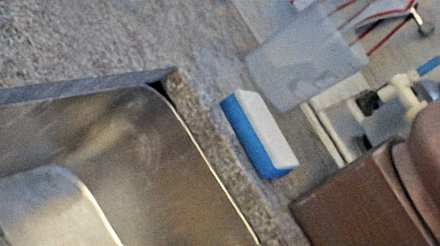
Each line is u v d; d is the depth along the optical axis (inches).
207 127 39.28
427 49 85.56
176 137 39.72
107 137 39.84
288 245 38.65
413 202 40.14
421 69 42.39
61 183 39.58
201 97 39.68
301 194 43.71
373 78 87.53
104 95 35.45
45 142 35.79
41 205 37.30
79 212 39.47
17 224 35.15
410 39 85.98
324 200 40.31
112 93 36.05
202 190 39.56
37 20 30.50
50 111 32.17
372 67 87.45
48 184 38.65
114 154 40.34
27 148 34.69
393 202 39.30
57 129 35.22
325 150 52.00
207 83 41.40
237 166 39.02
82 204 40.06
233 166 39.08
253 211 39.01
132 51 36.01
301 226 40.82
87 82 31.93
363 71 87.78
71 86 31.04
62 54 30.63
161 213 40.13
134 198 40.42
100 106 36.65
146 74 36.95
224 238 39.44
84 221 39.39
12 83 26.76
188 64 40.70
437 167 39.18
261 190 39.36
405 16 83.72
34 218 36.35
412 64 86.17
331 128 57.03
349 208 39.97
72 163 40.26
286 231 39.07
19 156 34.97
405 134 58.05
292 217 40.74
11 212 35.27
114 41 35.05
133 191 40.42
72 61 30.97
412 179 40.58
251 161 40.31
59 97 31.41
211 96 40.85
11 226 34.76
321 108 57.80
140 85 38.01
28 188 37.21
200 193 39.59
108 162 40.49
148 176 40.18
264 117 41.61
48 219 37.14
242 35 51.08
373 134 59.08
